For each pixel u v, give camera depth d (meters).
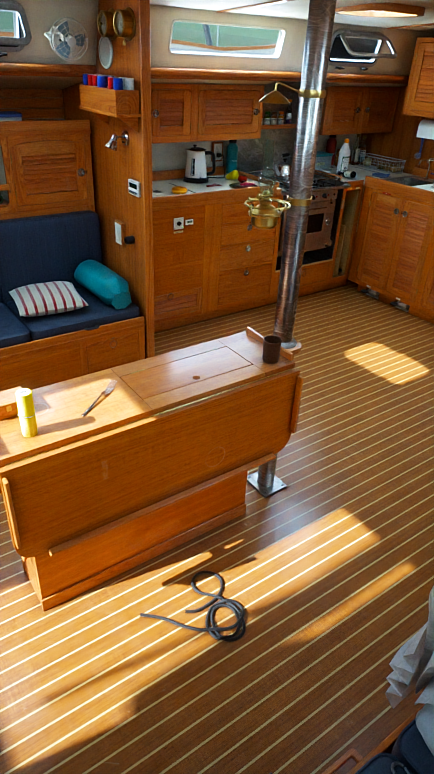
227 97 3.576
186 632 1.838
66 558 1.843
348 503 2.406
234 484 2.203
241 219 3.707
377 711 1.640
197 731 1.571
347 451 2.726
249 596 1.971
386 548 2.192
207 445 1.879
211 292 3.842
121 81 2.513
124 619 1.871
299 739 1.564
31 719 1.582
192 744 1.541
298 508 2.366
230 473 2.003
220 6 2.852
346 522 2.306
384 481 2.542
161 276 3.542
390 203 4.073
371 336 3.881
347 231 4.460
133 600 1.937
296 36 3.399
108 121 2.902
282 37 3.359
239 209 3.660
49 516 1.612
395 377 3.388
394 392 3.233
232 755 1.521
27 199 3.047
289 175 4.123
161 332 3.796
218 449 1.922
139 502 1.810
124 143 2.795
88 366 3.061
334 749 1.545
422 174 4.431
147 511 1.820
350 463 2.646
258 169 4.333
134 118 2.639
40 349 2.838
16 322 2.884
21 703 1.619
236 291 3.973
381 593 2.005
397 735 1.222
